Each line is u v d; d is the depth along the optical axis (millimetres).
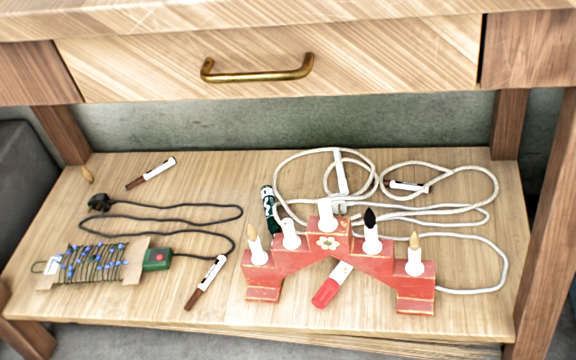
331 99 1167
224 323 959
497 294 924
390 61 530
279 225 1073
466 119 1159
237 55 548
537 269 728
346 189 1110
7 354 1203
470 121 1163
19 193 1287
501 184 1088
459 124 1172
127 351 1166
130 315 997
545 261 714
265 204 1108
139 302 1014
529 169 1239
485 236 1008
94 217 1178
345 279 986
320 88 564
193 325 976
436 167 1133
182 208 1165
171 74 575
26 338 1108
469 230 1022
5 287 1051
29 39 531
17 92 624
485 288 929
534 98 1101
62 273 1067
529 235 996
